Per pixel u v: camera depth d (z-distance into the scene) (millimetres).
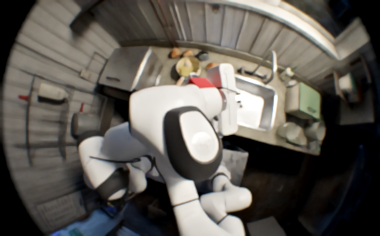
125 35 830
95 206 901
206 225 137
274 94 753
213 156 131
